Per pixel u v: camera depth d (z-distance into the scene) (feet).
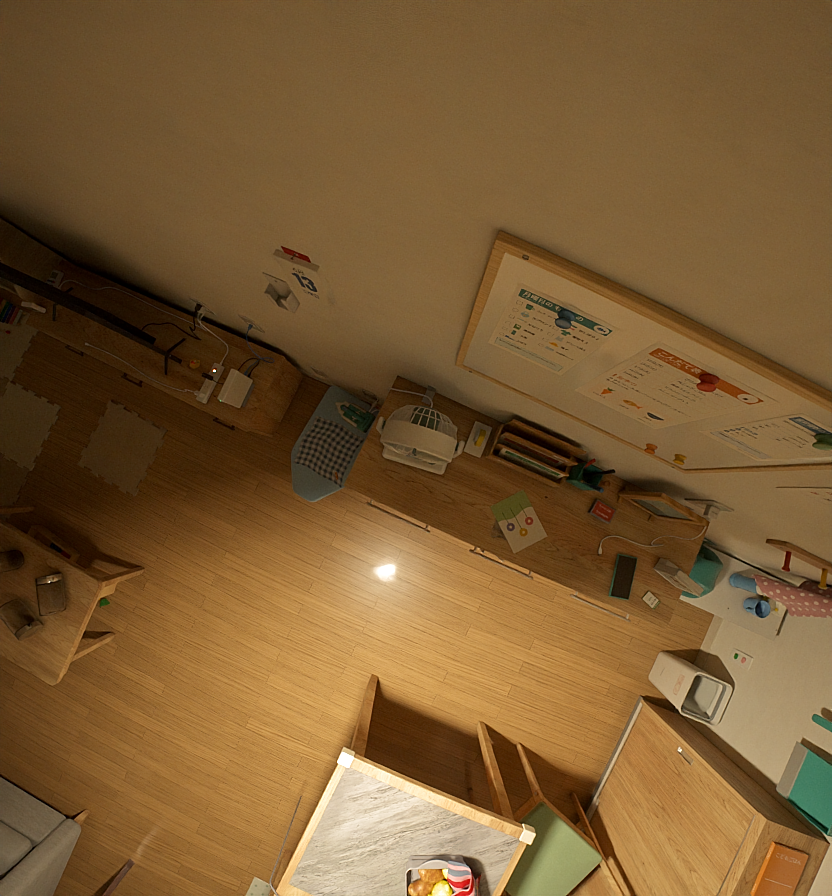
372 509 6.653
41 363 6.869
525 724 6.339
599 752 6.293
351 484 3.911
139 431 6.731
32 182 2.828
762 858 3.602
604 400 2.192
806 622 4.968
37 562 5.265
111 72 1.243
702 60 0.601
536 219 1.156
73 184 2.503
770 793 4.377
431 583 6.549
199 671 6.398
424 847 4.040
